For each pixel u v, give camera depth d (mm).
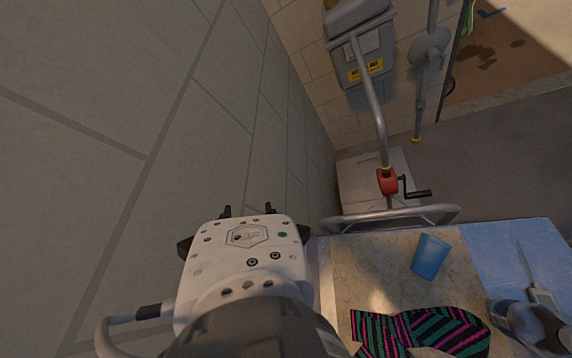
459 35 945
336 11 709
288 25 914
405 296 472
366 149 1677
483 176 1198
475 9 1792
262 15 802
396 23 905
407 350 425
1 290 143
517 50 1443
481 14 1735
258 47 688
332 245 610
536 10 1512
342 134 1617
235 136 448
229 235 164
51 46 198
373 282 515
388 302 482
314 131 1196
